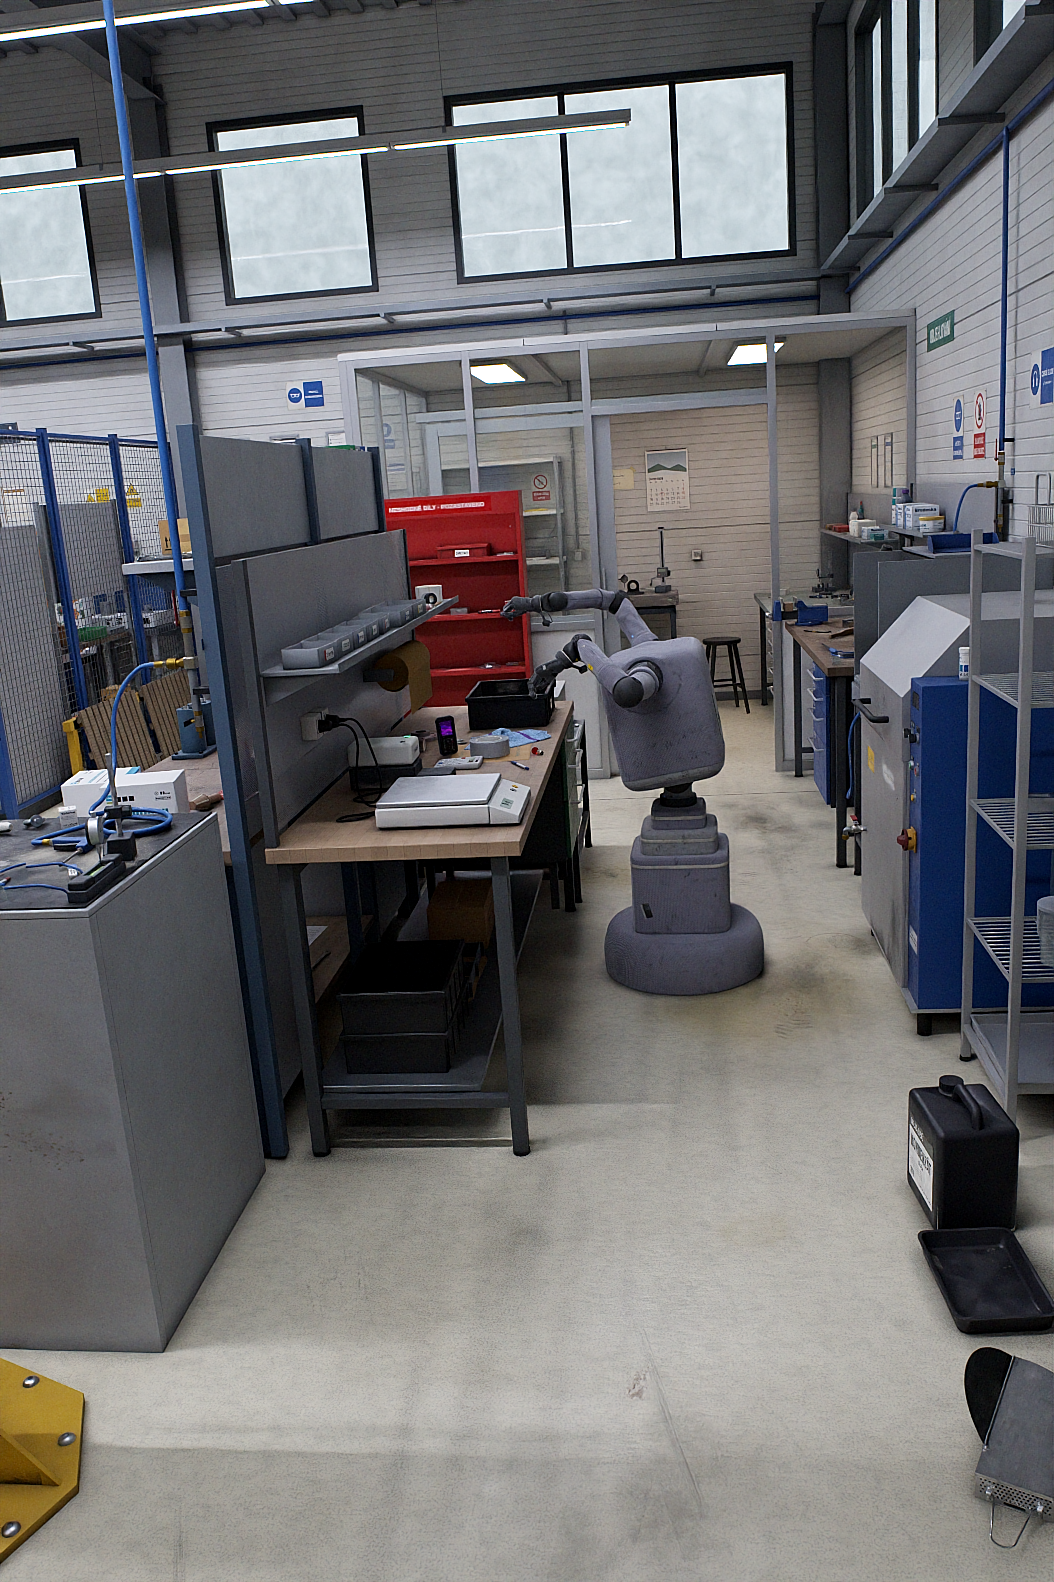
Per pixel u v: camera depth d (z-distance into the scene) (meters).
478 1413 2.344
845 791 5.348
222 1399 2.424
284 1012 3.484
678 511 9.361
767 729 8.476
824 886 5.201
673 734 4.047
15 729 7.168
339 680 3.828
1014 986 3.034
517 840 3.019
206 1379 2.484
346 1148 3.351
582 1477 2.172
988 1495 2.038
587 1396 2.369
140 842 2.772
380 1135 3.409
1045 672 3.291
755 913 4.938
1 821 3.060
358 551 4.083
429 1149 3.318
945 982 3.695
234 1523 2.118
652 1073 3.661
